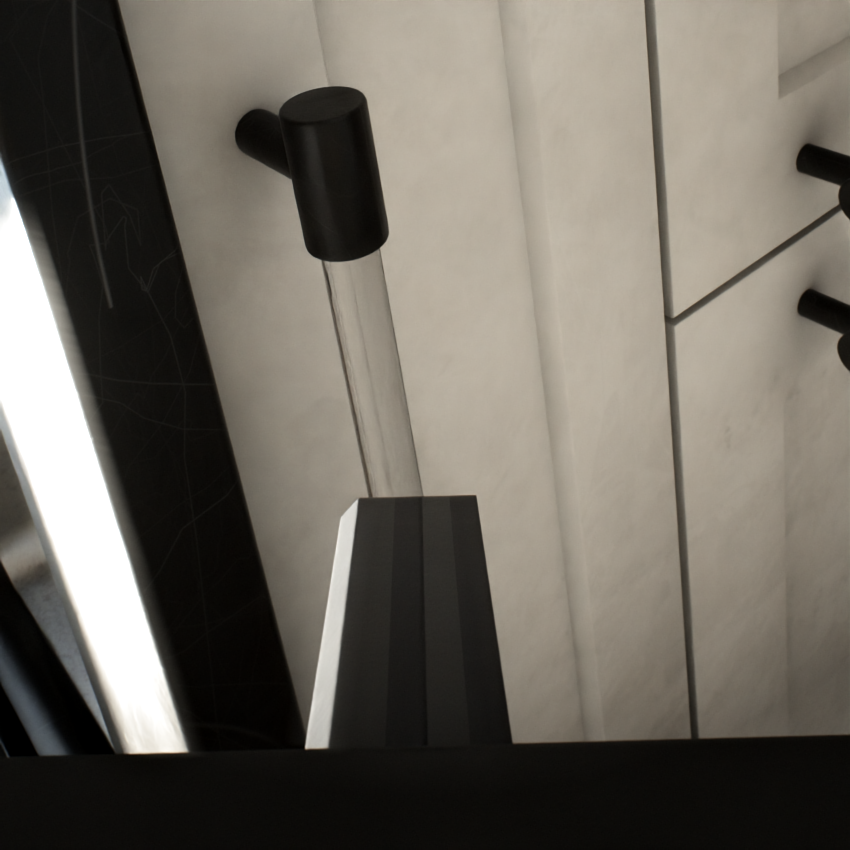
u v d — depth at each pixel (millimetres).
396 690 87
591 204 357
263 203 279
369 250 246
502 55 328
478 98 326
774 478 470
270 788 61
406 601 102
